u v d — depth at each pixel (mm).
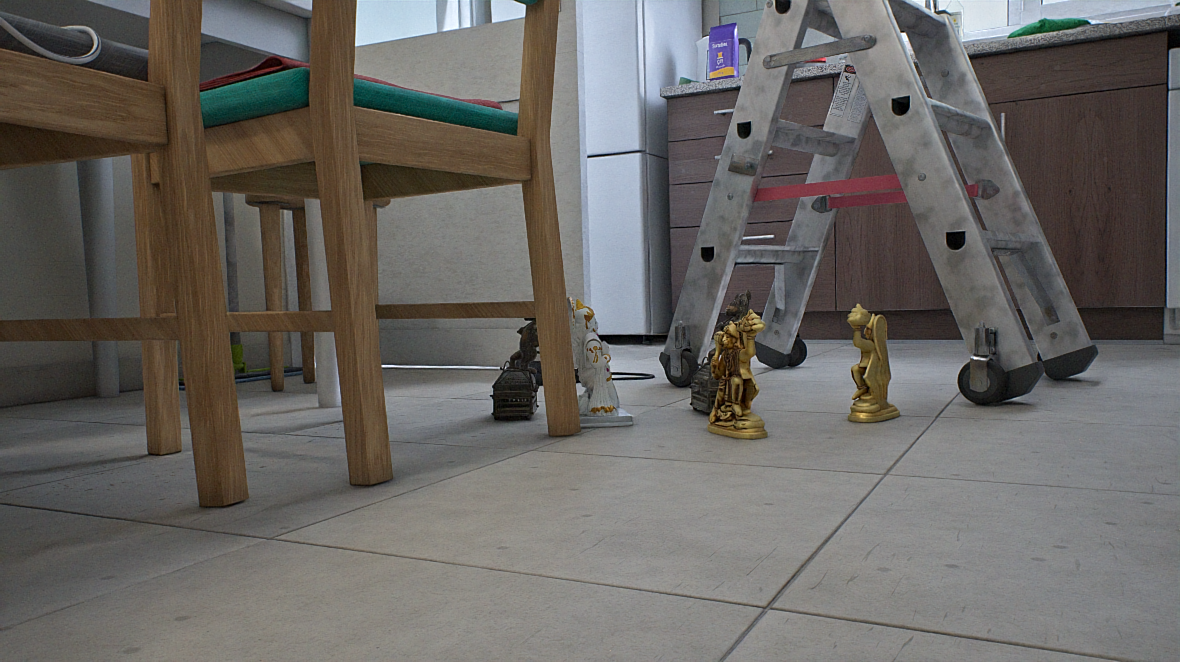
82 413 1774
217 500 943
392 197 1510
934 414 1438
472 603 634
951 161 1581
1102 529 776
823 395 1709
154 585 698
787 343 2218
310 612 627
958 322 1575
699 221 3212
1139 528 777
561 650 548
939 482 965
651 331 3284
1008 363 1528
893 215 2913
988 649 535
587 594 646
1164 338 2652
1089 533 765
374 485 1030
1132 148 2609
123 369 2157
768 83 1779
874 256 2946
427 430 1423
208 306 948
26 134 1042
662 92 3209
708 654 536
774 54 1763
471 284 2464
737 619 590
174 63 936
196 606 648
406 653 551
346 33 1029
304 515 901
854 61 1667
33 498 1022
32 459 1275
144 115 916
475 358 2463
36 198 1993
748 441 1241
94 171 2008
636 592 647
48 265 2015
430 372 2426
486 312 1403
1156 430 1246
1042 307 1847
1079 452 1107
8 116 794
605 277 3285
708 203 1881
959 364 2231
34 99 814
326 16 1015
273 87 1063
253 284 2513
